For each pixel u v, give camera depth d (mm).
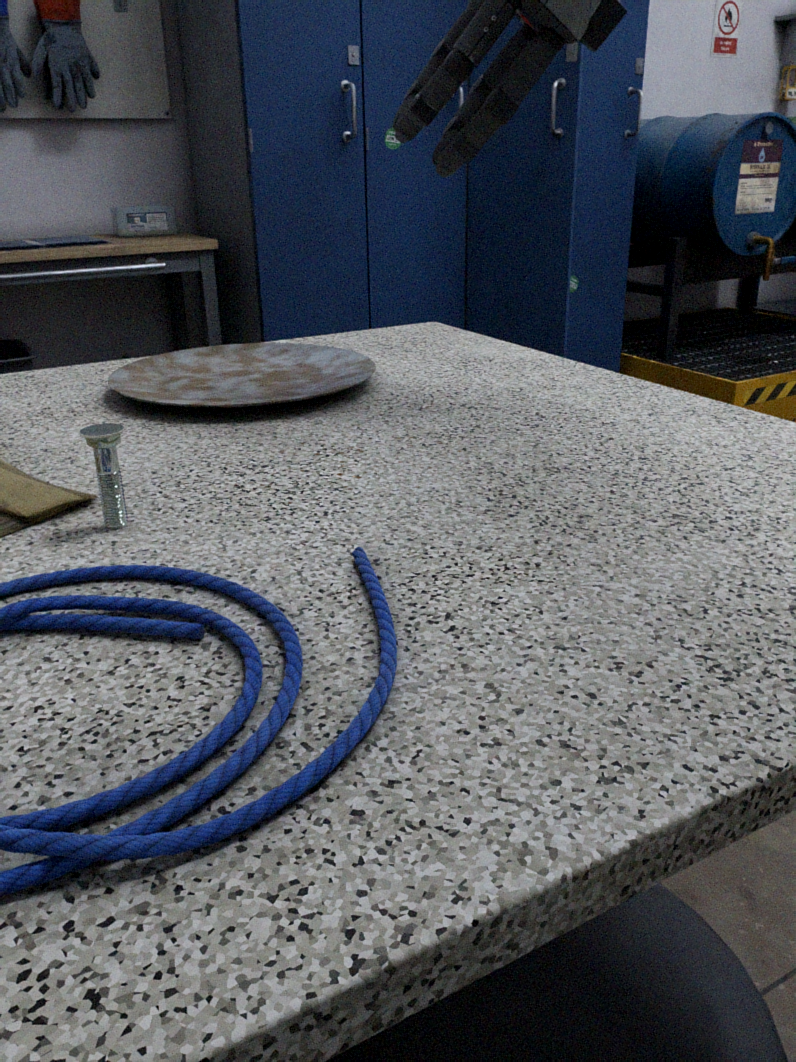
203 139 2258
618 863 238
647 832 243
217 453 554
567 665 321
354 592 376
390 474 513
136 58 2227
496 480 501
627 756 272
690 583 379
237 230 2183
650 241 2876
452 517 451
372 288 2286
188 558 411
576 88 2098
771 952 1079
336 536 431
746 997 511
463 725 288
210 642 340
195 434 592
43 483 481
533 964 530
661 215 2689
